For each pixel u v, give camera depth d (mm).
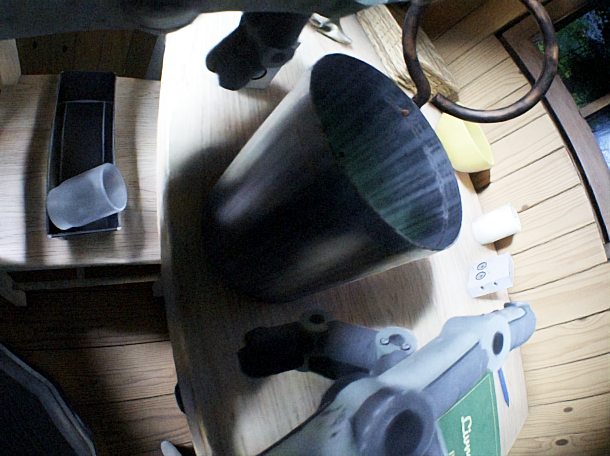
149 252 462
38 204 360
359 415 52
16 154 347
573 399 413
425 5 140
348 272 156
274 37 93
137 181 487
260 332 108
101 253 409
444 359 65
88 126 451
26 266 325
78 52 631
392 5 635
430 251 129
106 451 559
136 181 486
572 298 454
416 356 70
